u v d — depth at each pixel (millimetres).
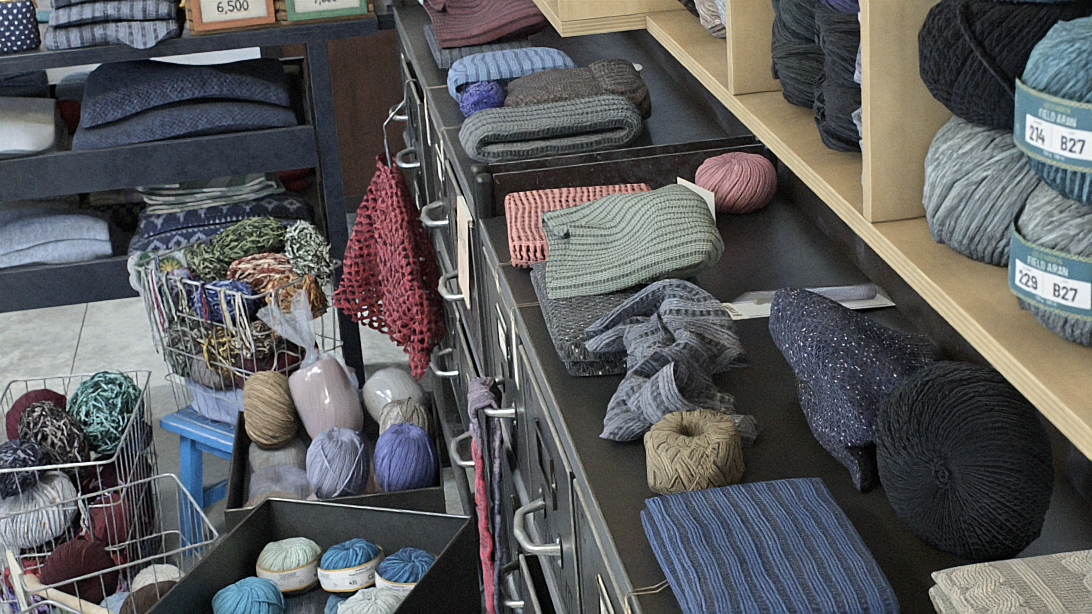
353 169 5125
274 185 3918
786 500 1471
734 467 1563
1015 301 1212
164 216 3900
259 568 2717
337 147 3799
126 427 3594
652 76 3003
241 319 3380
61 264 3802
